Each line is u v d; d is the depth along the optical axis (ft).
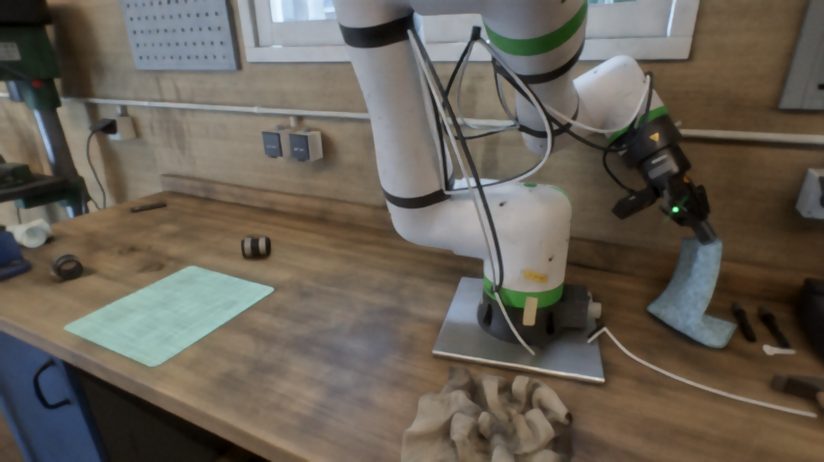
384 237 3.900
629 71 2.516
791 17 2.422
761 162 2.701
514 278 2.309
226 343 2.526
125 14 4.634
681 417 1.970
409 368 2.299
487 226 2.269
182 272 3.340
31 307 2.931
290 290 3.069
